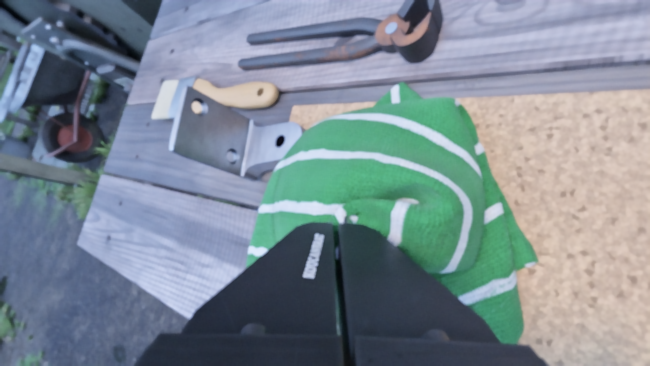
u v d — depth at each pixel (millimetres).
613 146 135
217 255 261
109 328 1705
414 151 134
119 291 1741
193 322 67
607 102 140
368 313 72
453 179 119
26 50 1953
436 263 122
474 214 117
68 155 2209
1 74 3258
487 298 131
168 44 424
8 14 705
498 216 138
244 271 88
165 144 359
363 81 224
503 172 156
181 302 272
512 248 140
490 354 54
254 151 239
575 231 134
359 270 91
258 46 305
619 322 120
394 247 108
